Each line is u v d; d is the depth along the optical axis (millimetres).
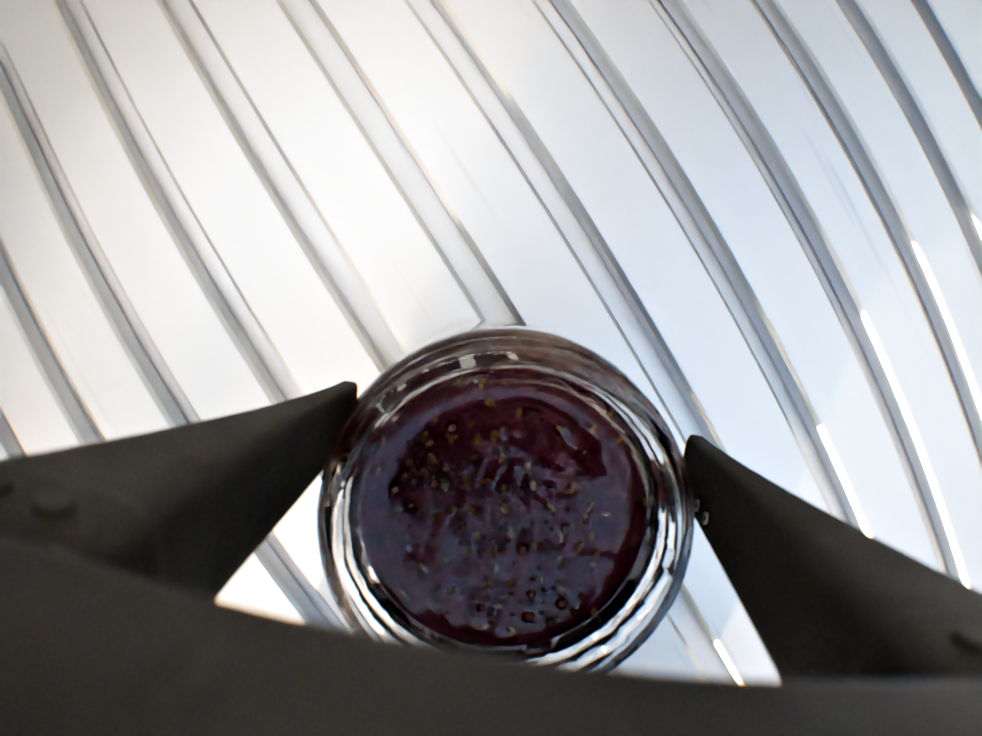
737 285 211
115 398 199
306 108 192
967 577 221
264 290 198
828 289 218
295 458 101
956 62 203
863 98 199
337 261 210
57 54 185
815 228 206
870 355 216
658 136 199
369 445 120
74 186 191
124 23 185
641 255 202
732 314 206
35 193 190
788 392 221
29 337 198
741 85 197
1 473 56
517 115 198
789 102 198
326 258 209
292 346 200
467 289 212
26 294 205
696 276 203
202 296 197
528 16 192
